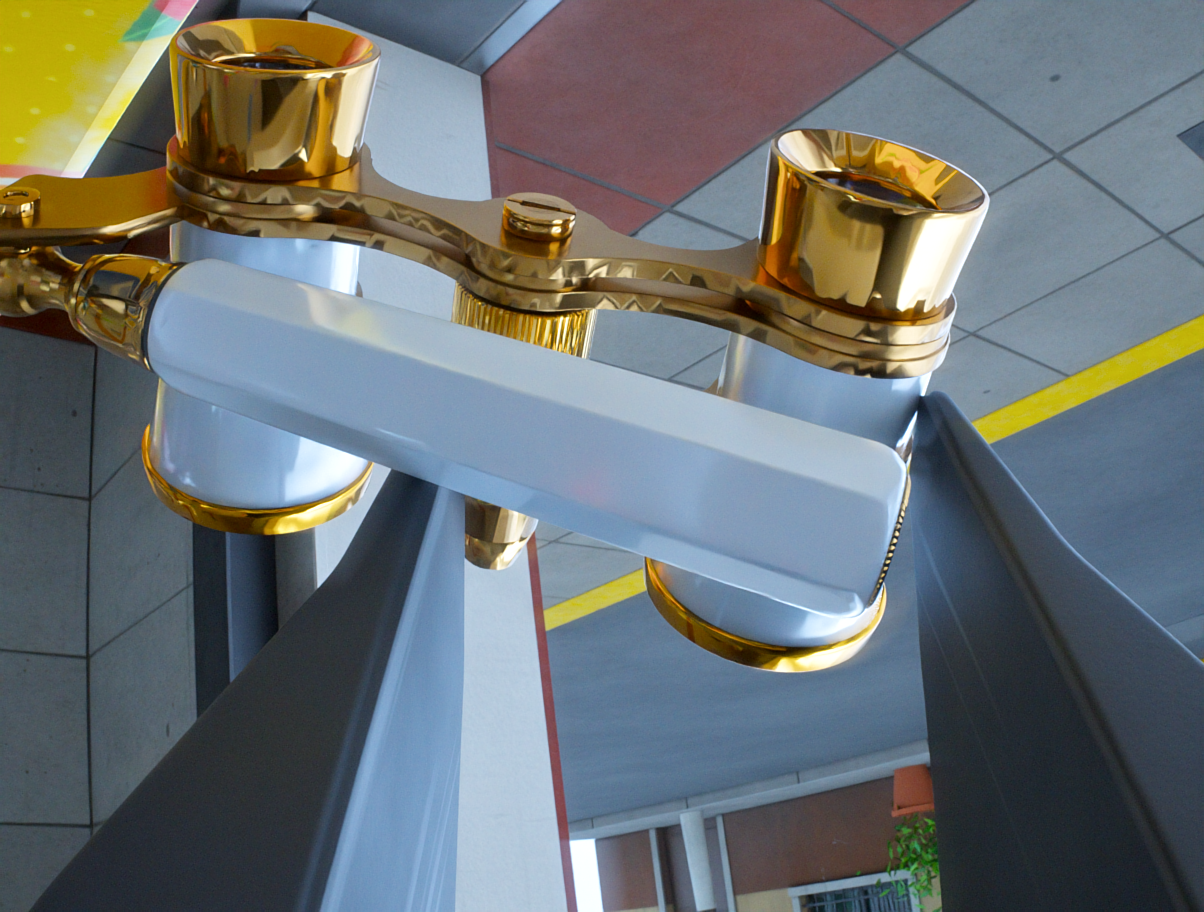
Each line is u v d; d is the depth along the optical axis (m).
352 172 0.124
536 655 1.065
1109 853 0.078
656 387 0.103
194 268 0.110
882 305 0.113
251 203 0.119
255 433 0.132
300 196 0.119
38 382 1.458
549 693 1.059
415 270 1.135
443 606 0.113
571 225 0.117
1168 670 0.085
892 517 0.095
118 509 1.357
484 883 0.943
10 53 0.152
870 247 0.109
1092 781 0.081
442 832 0.112
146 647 1.224
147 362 0.110
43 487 1.416
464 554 0.127
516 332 0.117
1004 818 0.099
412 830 0.098
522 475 0.101
